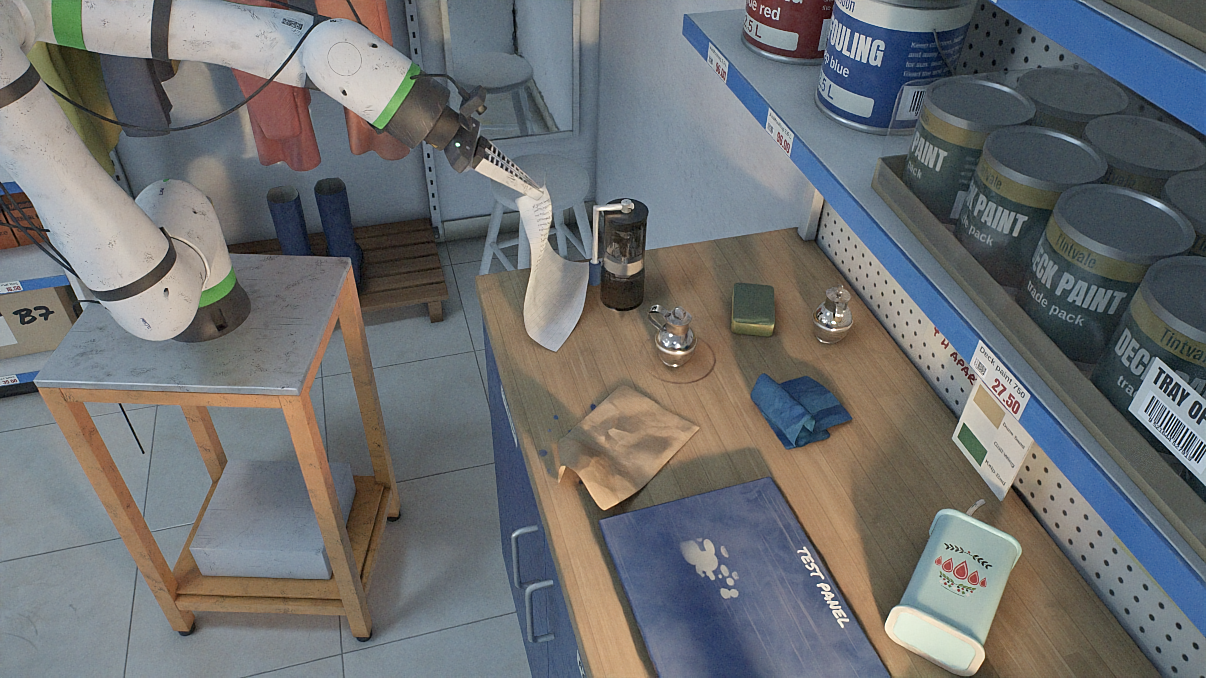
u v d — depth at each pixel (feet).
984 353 2.485
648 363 4.406
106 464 5.226
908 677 3.190
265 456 7.710
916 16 3.081
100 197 3.823
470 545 7.068
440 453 7.783
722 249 5.153
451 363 8.653
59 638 6.385
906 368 4.423
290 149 7.010
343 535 5.640
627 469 3.872
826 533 3.657
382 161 9.353
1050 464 3.636
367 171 9.379
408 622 6.546
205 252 4.501
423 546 7.051
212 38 4.008
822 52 3.816
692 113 6.929
